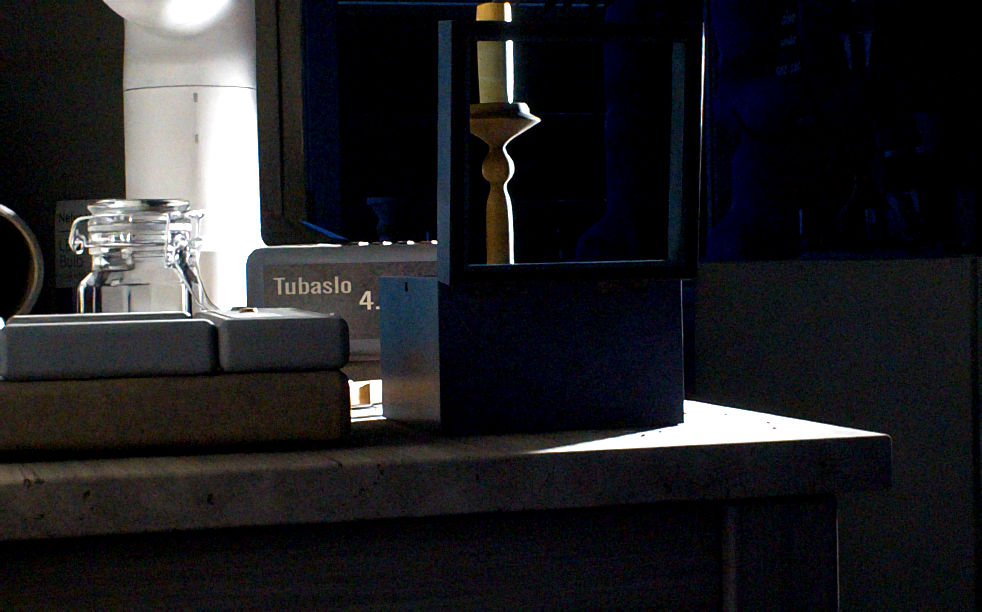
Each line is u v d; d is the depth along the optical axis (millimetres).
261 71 1753
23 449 741
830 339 2394
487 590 745
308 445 769
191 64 1218
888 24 5395
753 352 2480
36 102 1701
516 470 733
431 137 8421
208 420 753
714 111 4416
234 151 1230
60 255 1530
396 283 874
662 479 748
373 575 733
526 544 749
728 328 2508
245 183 1238
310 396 760
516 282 799
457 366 812
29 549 701
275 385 758
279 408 758
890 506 2340
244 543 721
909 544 2322
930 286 2289
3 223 1034
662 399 835
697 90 809
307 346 759
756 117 4260
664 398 836
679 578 765
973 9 4970
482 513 731
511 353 818
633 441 771
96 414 744
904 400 2320
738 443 757
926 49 5202
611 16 4948
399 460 723
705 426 828
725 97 4352
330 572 729
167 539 713
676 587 765
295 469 712
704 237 6361
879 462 772
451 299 810
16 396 739
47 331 741
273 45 1756
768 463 760
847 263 2372
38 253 968
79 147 1711
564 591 753
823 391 2404
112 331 745
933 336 2289
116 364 746
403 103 8520
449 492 727
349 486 717
